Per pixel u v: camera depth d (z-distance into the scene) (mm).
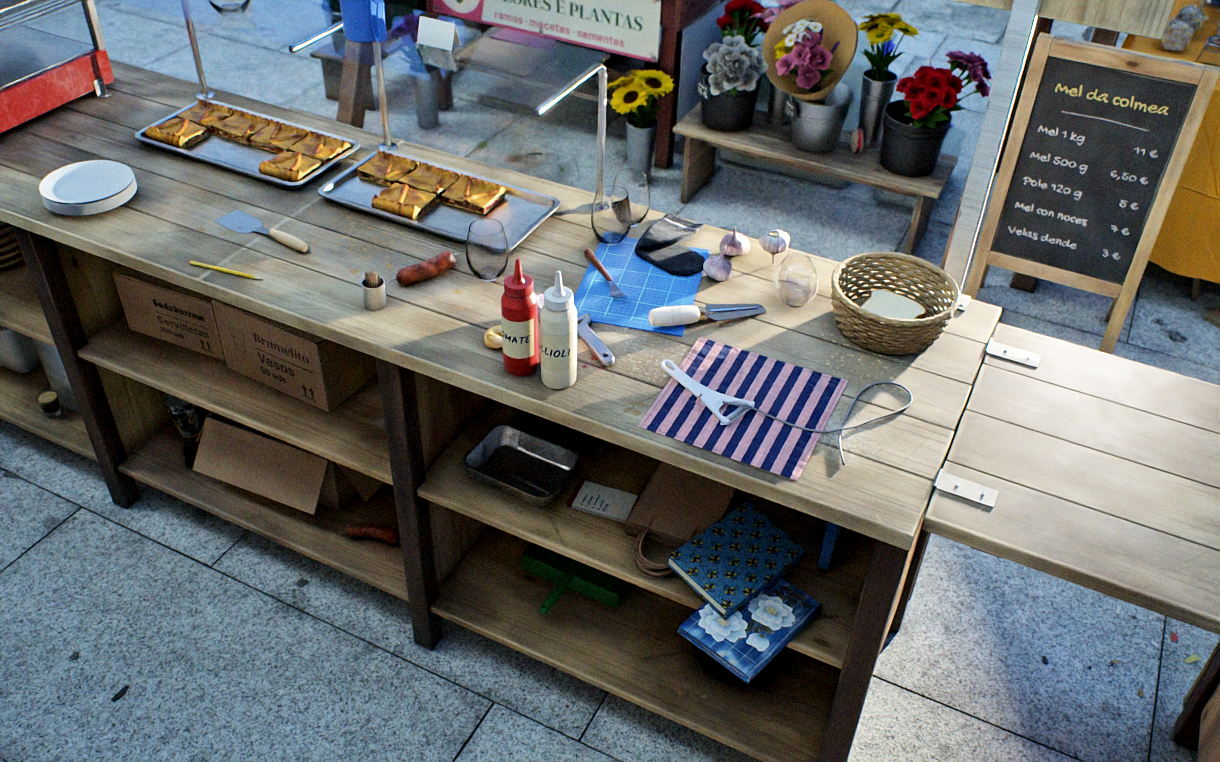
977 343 1960
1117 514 1633
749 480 1669
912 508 1627
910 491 1655
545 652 2299
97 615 2512
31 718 2297
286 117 2583
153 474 2678
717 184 4221
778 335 1959
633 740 2301
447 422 2227
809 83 3516
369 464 2211
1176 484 1689
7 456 2913
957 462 1713
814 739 2156
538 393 1809
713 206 4085
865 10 5778
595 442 2284
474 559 2496
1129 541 1591
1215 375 3366
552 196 2283
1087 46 3008
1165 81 2965
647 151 4088
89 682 2370
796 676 2272
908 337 1875
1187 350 3463
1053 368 1912
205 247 2127
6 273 2705
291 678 2395
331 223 2212
